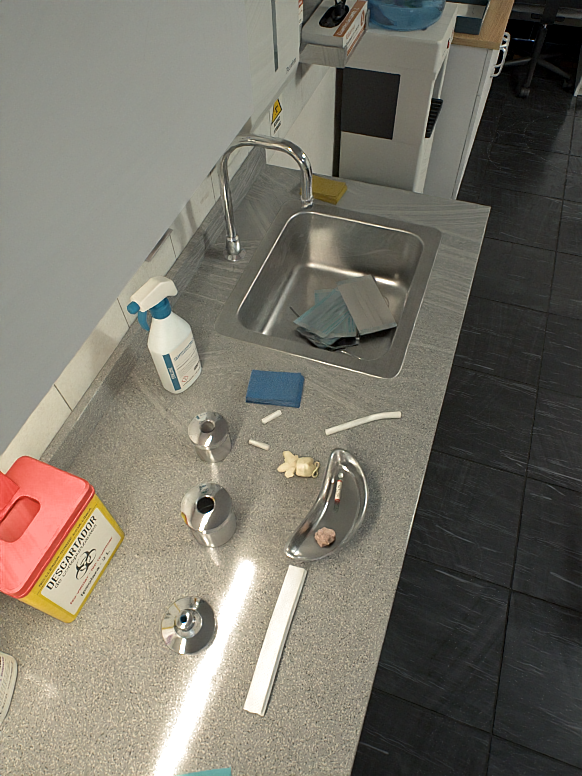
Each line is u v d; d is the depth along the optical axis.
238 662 0.770
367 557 0.849
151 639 0.791
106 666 0.772
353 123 2.029
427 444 0.958
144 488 0.925
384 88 1.891
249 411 1.007
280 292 1.381
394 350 1.076
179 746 0.716
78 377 0.941
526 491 1.861
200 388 1.039
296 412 1.003
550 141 3.018
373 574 0.834
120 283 0.411
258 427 0.987
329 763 0.701
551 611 1.643
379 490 0.912
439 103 2.127
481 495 1.858
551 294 2.372
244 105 0.530
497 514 1.818
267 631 0.782
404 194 1.354
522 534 1.778
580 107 3.204
